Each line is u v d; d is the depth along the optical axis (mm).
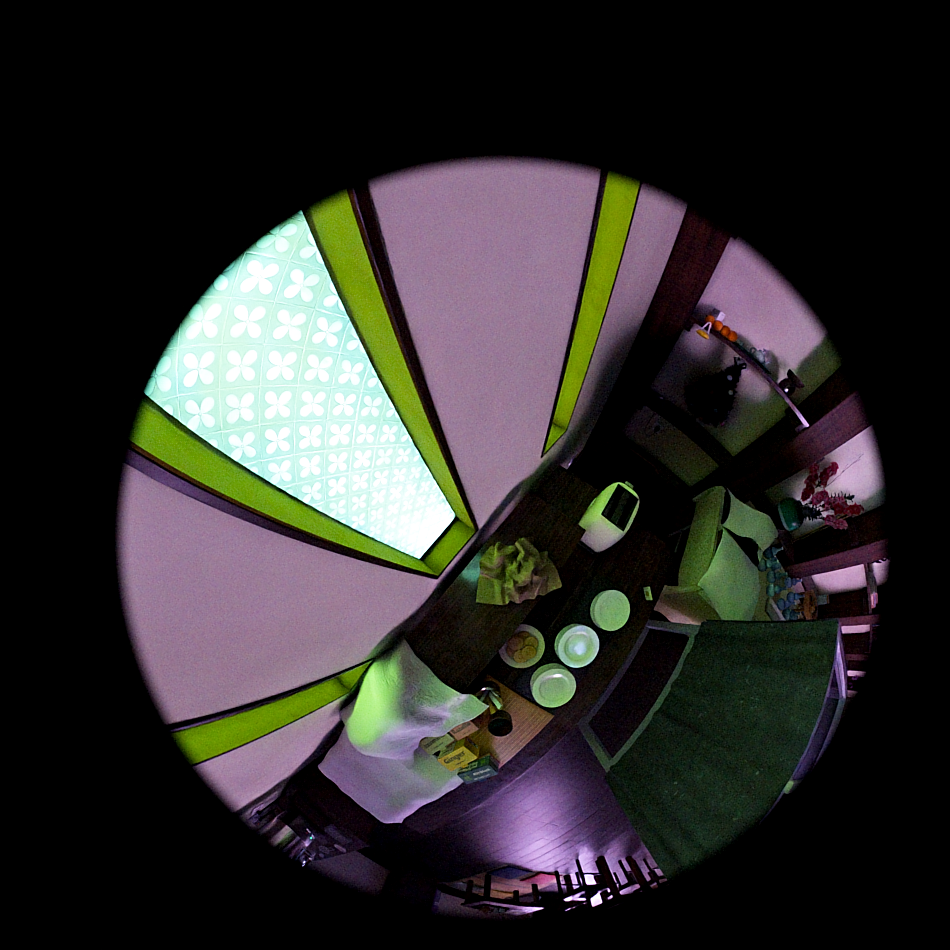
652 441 1290
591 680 620
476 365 185
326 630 234
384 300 65
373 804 320
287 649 165
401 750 392
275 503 113
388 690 408
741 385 473
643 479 1651
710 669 454
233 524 70
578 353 403
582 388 533
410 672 478
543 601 713
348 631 296
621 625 624
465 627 565
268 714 165
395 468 286
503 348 191
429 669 521
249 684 103
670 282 256
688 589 752
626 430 1391
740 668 331
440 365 151
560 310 191
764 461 523
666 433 1142
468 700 512
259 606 112
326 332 82
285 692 176
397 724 370
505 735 511
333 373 118
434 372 153
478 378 204
